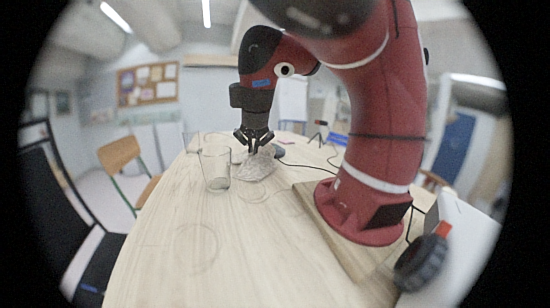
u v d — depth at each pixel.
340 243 0.121
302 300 0.068
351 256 0.099
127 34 0.646
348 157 0.170
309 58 0.194
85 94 0.591
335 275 0.090
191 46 1.215
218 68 1.515
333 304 0.057
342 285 0.075
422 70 0.061
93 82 0.624
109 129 1.038
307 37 0.086
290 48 0.168
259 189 0.269
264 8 0.060
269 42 0.148
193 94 1.521
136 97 1.129
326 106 2.828
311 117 3.317
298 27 0.072
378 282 0.062
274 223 0.180
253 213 0.199
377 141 0.118
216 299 0.064
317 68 0.221
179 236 0.129
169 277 0.071
